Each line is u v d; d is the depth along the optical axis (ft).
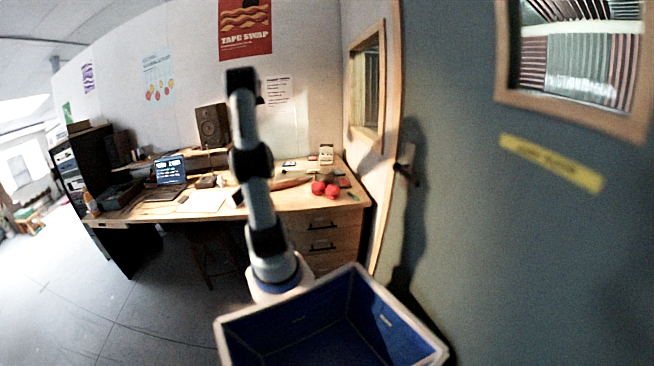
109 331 1.911
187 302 3.394
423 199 1.759
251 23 3.249
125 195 2.905
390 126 2.306
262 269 1.812
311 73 4.070
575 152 0.326
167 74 3.358
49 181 6.958
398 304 1.592
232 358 1.176
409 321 1.404
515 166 0.707
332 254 3.480
